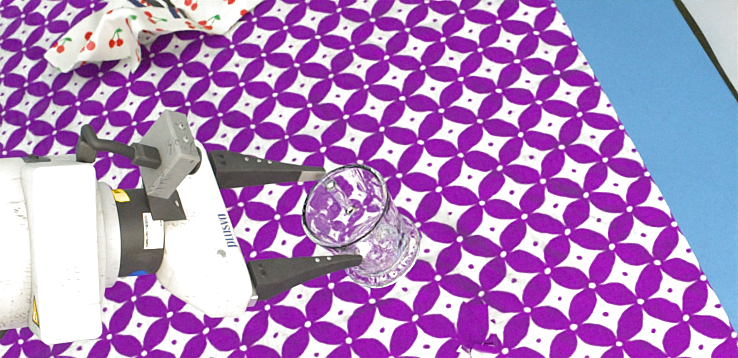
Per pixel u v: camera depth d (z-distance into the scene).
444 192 1.131
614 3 1.277
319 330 1.045
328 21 1.261
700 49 1.239
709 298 1.068
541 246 1.097
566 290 1.071
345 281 1.074
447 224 1.110
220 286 0.614
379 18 1.263
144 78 1.217
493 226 1.109
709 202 1.128
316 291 1.067
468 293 1.068
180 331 1.041
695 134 1.174
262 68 1.222
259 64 1.226
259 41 1.245
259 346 1.034
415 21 1.260
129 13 1.177
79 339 0.543
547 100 1.196
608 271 1.083
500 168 1.147
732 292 1.073
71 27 1.266
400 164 1.149
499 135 1.170
